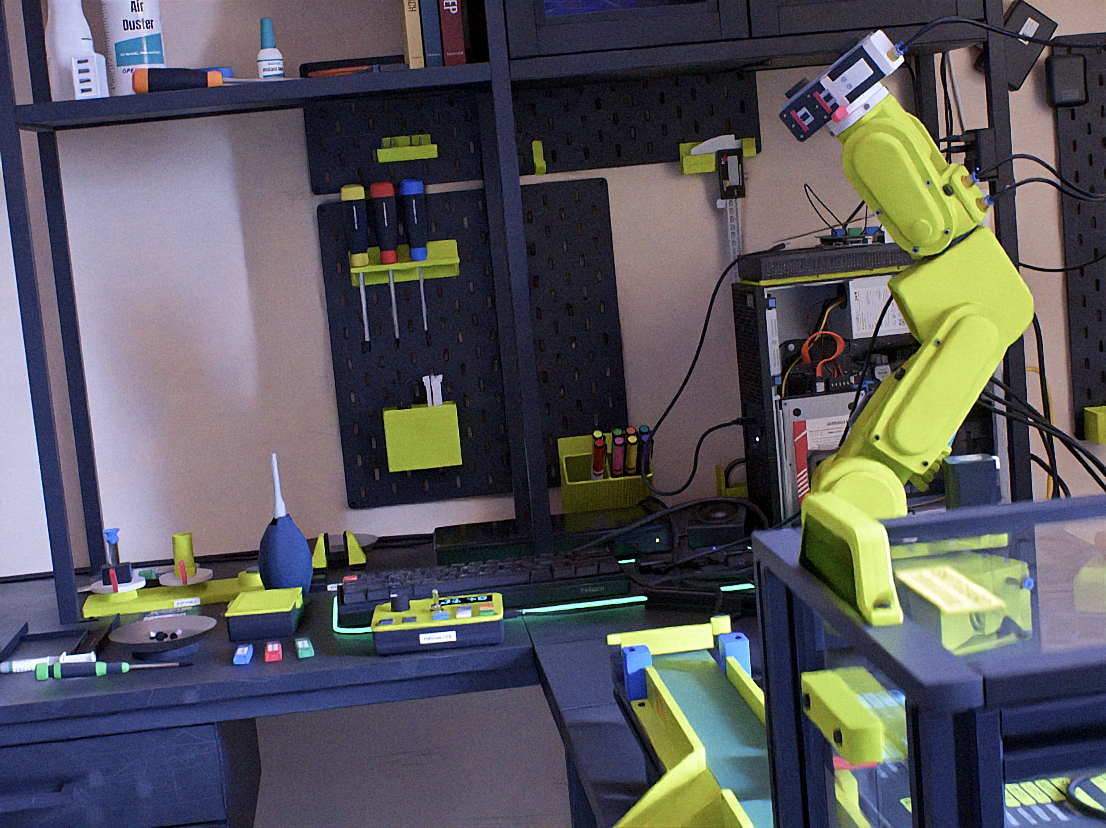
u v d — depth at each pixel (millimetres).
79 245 2305
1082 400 2448
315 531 2378
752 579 1949
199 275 2325
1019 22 2361
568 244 2354
